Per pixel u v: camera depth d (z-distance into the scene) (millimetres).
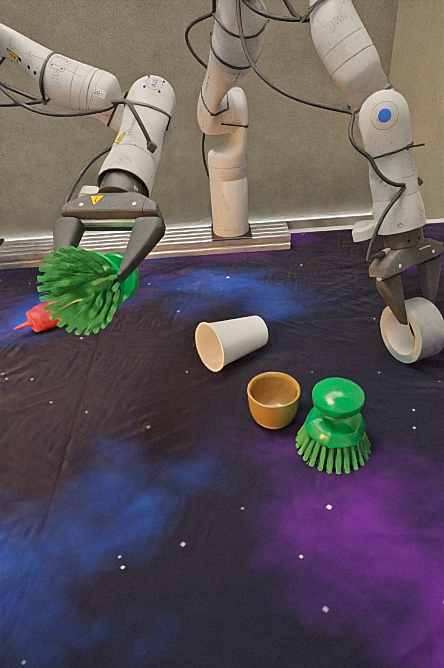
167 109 712
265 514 622
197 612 530
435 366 836
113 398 820
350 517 612
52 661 499
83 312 586
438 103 2289
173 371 869
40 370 895
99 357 916
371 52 682
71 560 588
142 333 972
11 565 587
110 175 646
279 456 698
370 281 1083
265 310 1013
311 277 1114
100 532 616
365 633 502
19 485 684
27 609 543
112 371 879
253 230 1255
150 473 687
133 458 711
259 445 716
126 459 710
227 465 690
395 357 861
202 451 714
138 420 774
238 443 722
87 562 584
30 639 518
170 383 842
